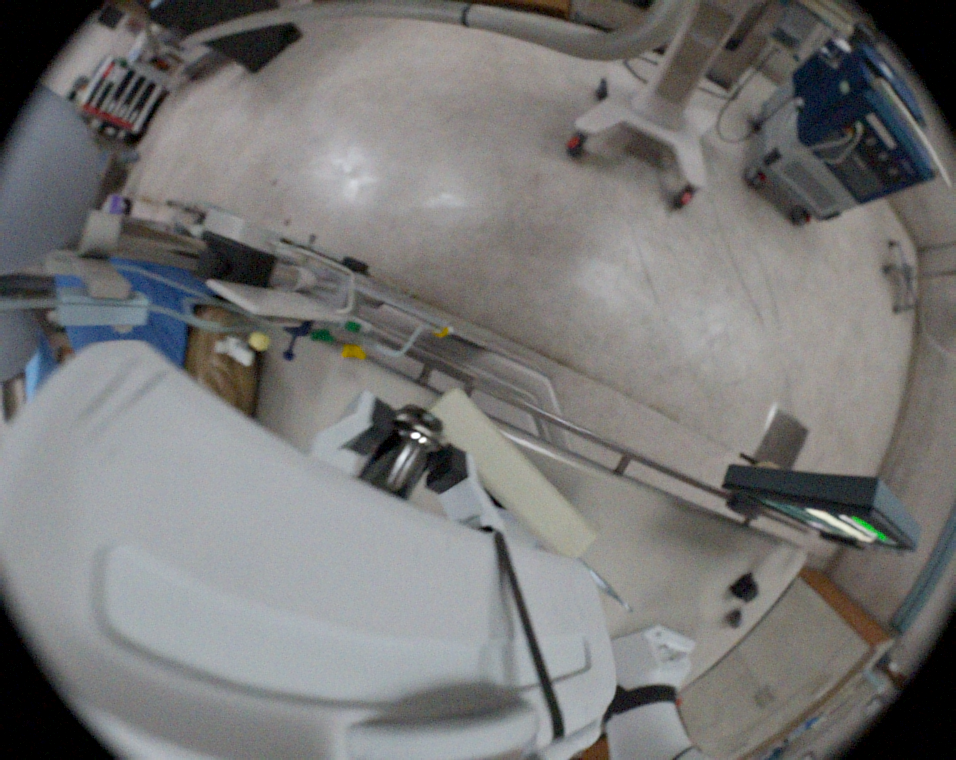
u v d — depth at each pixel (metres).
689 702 0.983
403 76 1.058
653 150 0.975
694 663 0.357
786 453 1.015
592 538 0.255
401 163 1.112
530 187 1.065
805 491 0.165
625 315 1.073
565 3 0.777
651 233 1.024
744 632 0.338
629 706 0.236
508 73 1.004
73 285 0.409
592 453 1.139
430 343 0.625
